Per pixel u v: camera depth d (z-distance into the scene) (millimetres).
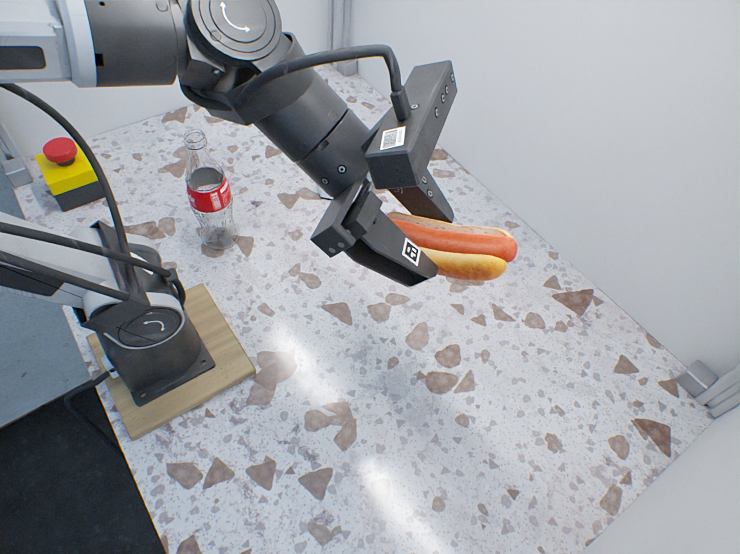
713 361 590
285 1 830
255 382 573
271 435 539
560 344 633
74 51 275
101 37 278
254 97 328
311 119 342
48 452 1339
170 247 678
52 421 1388
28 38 264
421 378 592
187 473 510
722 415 573
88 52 278
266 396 565
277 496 504
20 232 328
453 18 693
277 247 691
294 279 662
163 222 703
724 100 461
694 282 567
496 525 503
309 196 753
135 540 1233
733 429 466
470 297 666
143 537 1238
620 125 558
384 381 586
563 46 574
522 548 492
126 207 714
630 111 542
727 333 560
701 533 290
